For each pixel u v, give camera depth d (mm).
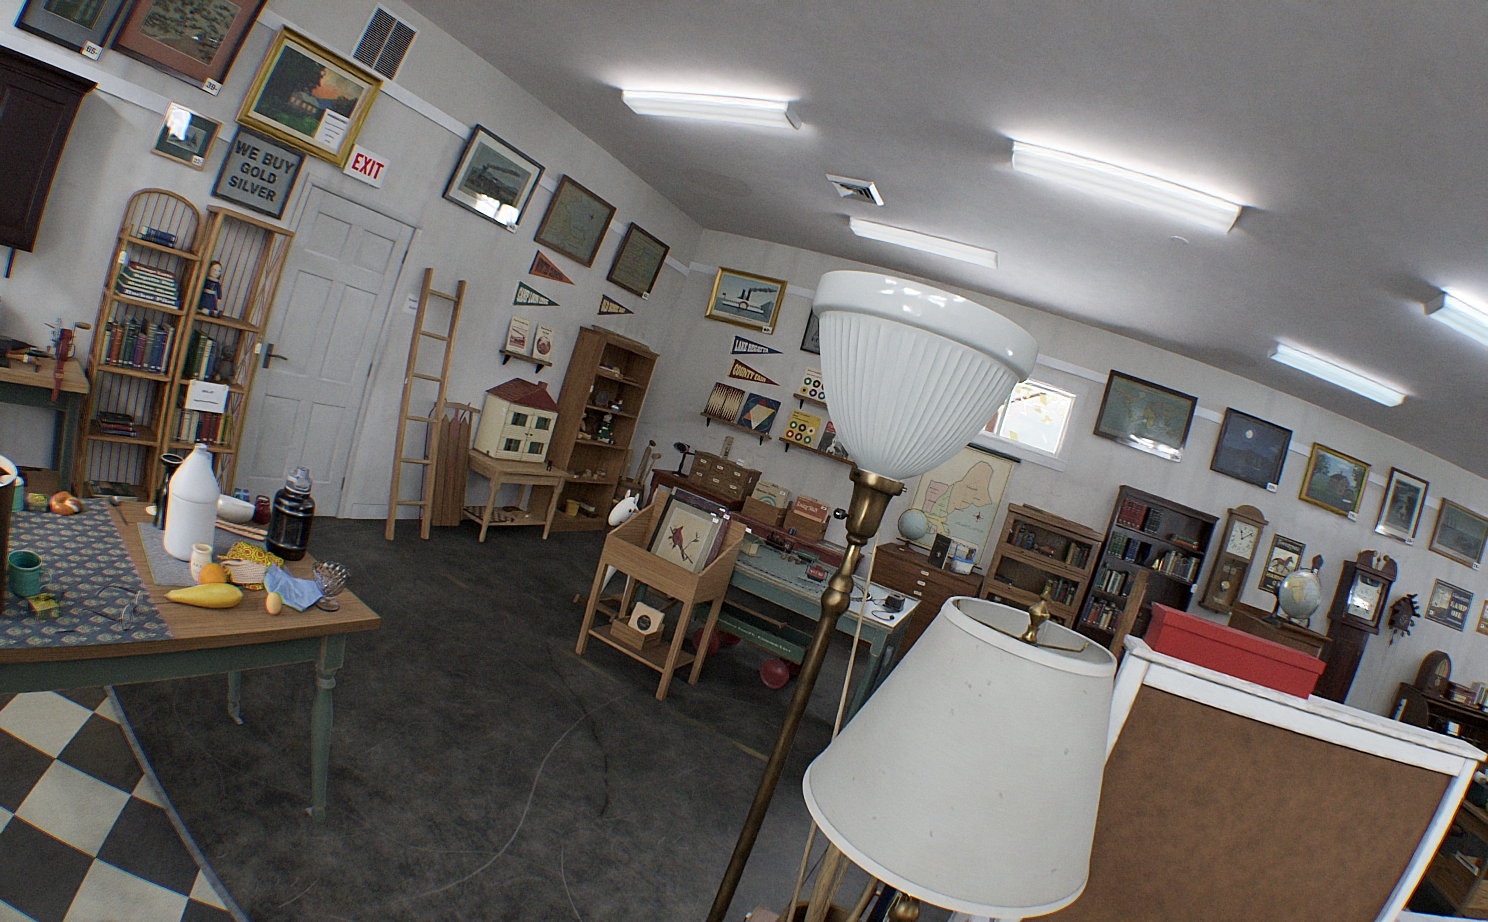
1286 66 1662
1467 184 1541
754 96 3598
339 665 1492
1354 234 2358
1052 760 567
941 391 760
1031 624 691
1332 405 4752
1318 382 4422
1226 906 811
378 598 3162
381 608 3071
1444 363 2895
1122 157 2825
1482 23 911
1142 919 861
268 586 1362
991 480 5948
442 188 4005
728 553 3629
